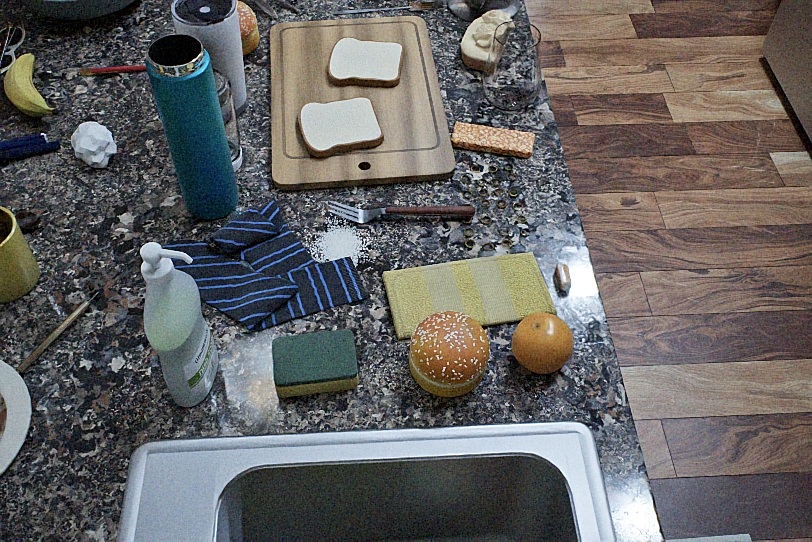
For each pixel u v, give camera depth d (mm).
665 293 2186
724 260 2261
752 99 2696
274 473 890
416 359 911
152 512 844
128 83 1280
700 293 2188
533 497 947
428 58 1305
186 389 892
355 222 1103
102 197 1126
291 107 1225
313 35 1339
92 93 1263
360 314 1008
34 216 1095
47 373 949
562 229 1101
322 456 886
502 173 1166
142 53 1328
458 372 896
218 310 1008
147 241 1077
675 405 1973
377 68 1266
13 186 1136
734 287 2202
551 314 940
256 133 1212
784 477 1860
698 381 2016
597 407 931
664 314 2142
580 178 2455
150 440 894
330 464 883
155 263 781
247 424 911
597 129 2594
